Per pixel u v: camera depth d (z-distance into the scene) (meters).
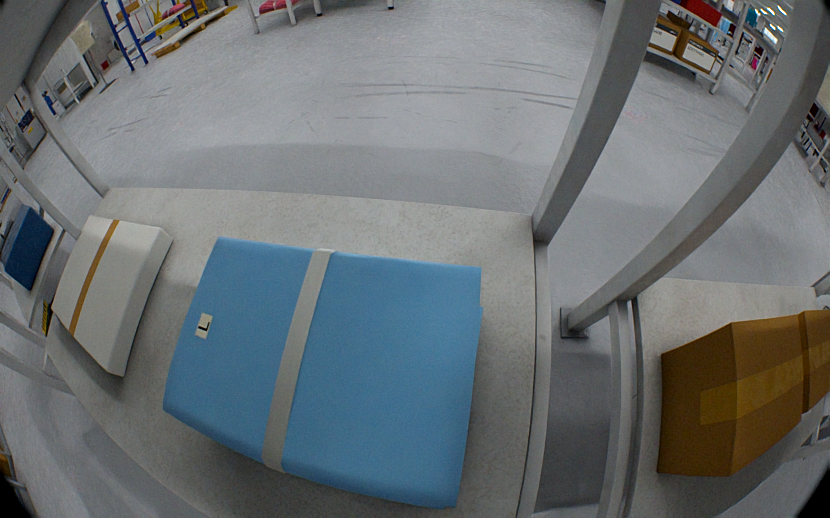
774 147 0.112
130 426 0.289
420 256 0.459
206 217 0.526
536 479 0.289
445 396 0.245
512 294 0.418
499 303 0.412
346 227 0.494
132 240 0.447
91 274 0.404
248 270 0.324
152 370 0.355
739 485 0.142
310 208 0.520
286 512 0.256
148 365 0.359
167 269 0.464
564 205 0.398
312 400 0.247
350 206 0.517
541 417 0.337
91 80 3.019
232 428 0.226
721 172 0.189
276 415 0.236
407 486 0.202
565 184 0.362
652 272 0.327
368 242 0.476
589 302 0.503
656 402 0.301
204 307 0.300
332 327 0.286
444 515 0.259
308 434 0.229
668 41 1.199
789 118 0.081
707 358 0.232
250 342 0.277
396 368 0.263
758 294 0.350
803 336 0.153
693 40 1.077
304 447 0.221
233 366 0.262
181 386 0.244
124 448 0.260
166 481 0.247
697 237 0.245
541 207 0.433
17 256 0.355
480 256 0.454
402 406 0.243
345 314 0.293
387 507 0.268
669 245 0.285
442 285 0.306
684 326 0.356
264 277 0.319
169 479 0.251
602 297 0.455
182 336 0.278
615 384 0.360
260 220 0.512
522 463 0.290
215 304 0.302
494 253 0.455
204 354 0.268
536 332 0.404
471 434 0.319
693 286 0.391
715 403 0.188
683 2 0.929
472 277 0.314
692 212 0.242
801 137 1.409
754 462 0.153
